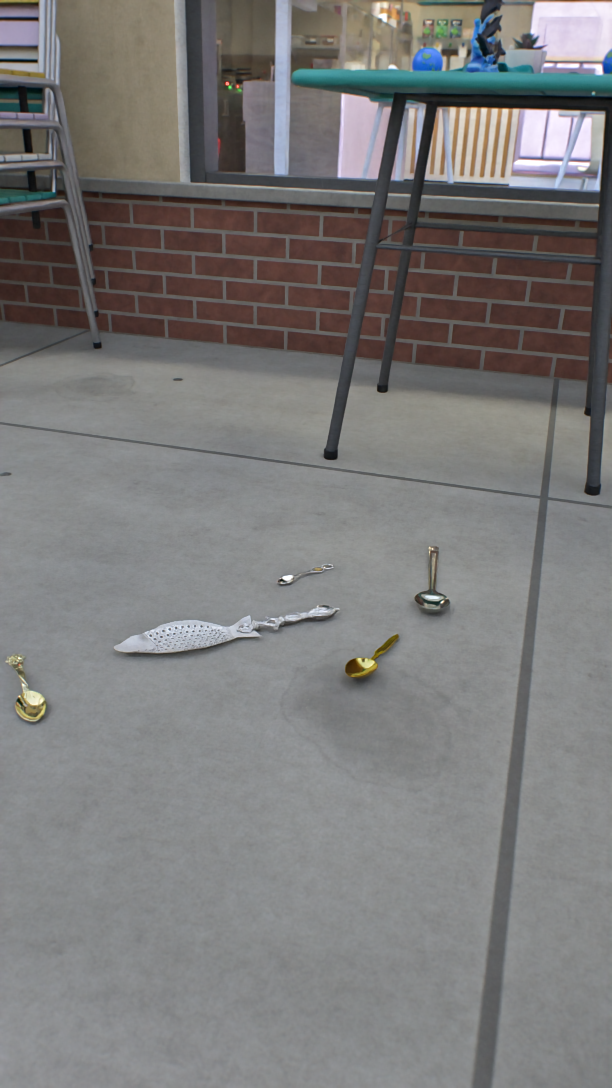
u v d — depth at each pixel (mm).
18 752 938
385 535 1464
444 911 765
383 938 738
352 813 871
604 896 786
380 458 1802
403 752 958
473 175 8289
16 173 2630
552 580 1336
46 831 836
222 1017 668
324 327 2554
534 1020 674
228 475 1689
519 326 2390
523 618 1229
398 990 694
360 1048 649
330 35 10428
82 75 2466
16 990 683
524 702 1049
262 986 693
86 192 2586
